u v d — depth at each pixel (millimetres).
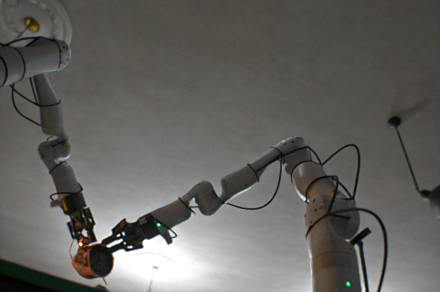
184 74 2721
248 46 2507
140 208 3959
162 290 5376
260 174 1132
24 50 870
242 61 2595
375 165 3154
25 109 3127
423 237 3826
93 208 4066
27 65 871
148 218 1075
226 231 4086
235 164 3328
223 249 4360
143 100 2930
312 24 2342
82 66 2756
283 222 3862
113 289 5580
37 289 442
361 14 2250
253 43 2487
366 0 2182
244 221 3919
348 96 2696
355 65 2510
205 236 4202
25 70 864
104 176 3648
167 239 1111
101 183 3733
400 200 3440
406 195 3382
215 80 2730
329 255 672
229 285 5016
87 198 3946
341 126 2899
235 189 1113
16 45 2649
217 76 2704
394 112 2744
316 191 898
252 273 4707
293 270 4554
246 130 3037
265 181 3444
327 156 3141
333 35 2377
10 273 433
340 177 3304
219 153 3253
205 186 1099
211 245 4325
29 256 5168
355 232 747
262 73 2645
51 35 2566
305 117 2878
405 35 2305
